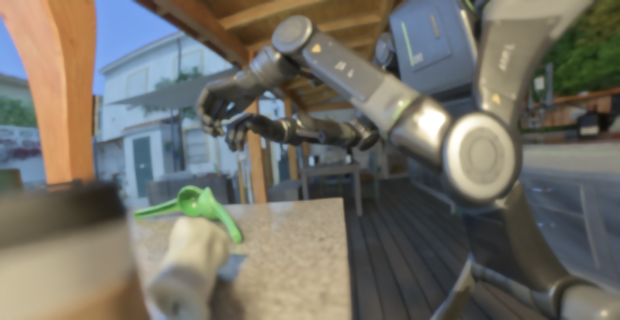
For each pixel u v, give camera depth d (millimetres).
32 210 52
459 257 1947
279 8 2302
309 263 266
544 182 1332
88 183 66
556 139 1544
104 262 64
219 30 2245
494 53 233
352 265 2325
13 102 7182
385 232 3092
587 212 1166
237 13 2361
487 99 234
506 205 409
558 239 1292
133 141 8182
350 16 2988
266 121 582
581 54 1752
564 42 1831
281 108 8636
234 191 5982
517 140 383
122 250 75
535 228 419
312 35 363
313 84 497
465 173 227
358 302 1668
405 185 6109
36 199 52
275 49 394
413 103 284
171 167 8546
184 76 8908
